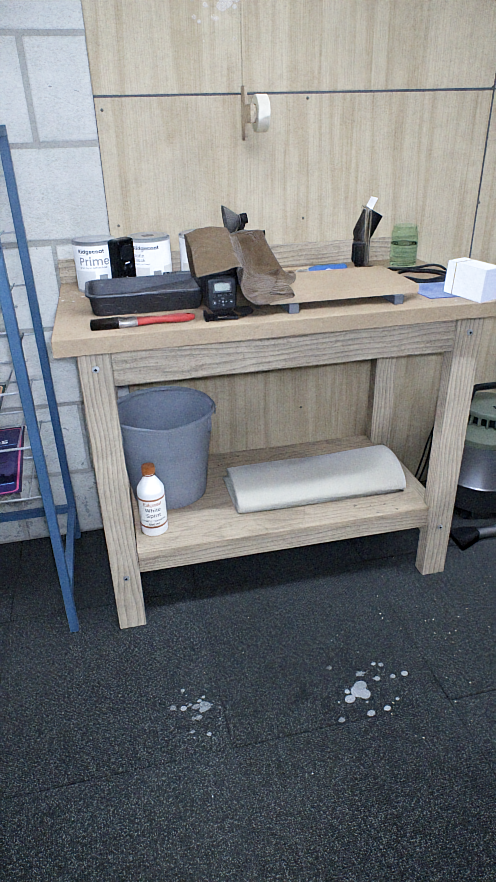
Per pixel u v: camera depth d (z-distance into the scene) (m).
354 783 1.210
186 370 1.314
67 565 1.634
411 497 1.695
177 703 1.385
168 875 1.071
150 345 1.222
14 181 1.450
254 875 1.068
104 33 1.385
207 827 1.142
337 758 1.258
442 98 1.613
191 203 1.592
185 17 1.405
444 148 1.673
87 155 1.489
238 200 1.614
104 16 1.371
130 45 1.406
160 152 1.521
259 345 1.326
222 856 1.097
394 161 1.659
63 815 1.168
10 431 1.683
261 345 1.327
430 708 1.358
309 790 1.200
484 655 1.487
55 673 1.468
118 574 1.508
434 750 1.269
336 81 1.537
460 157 1.694
